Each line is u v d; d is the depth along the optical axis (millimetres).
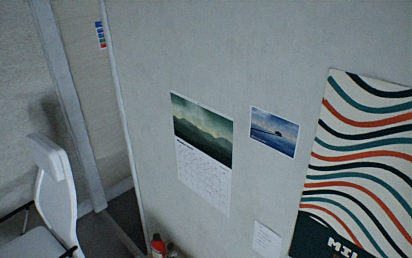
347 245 699
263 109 728
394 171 548
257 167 832
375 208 606
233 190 964
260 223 920
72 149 2411
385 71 497
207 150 983
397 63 480
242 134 825
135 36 1045
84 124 2322
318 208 721
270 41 641
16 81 1937
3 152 2046
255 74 707
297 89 637
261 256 993
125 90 1278
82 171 2488
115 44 1182
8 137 2033
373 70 510
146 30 979
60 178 1500
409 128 501
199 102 910
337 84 565
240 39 700
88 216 2717
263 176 828
